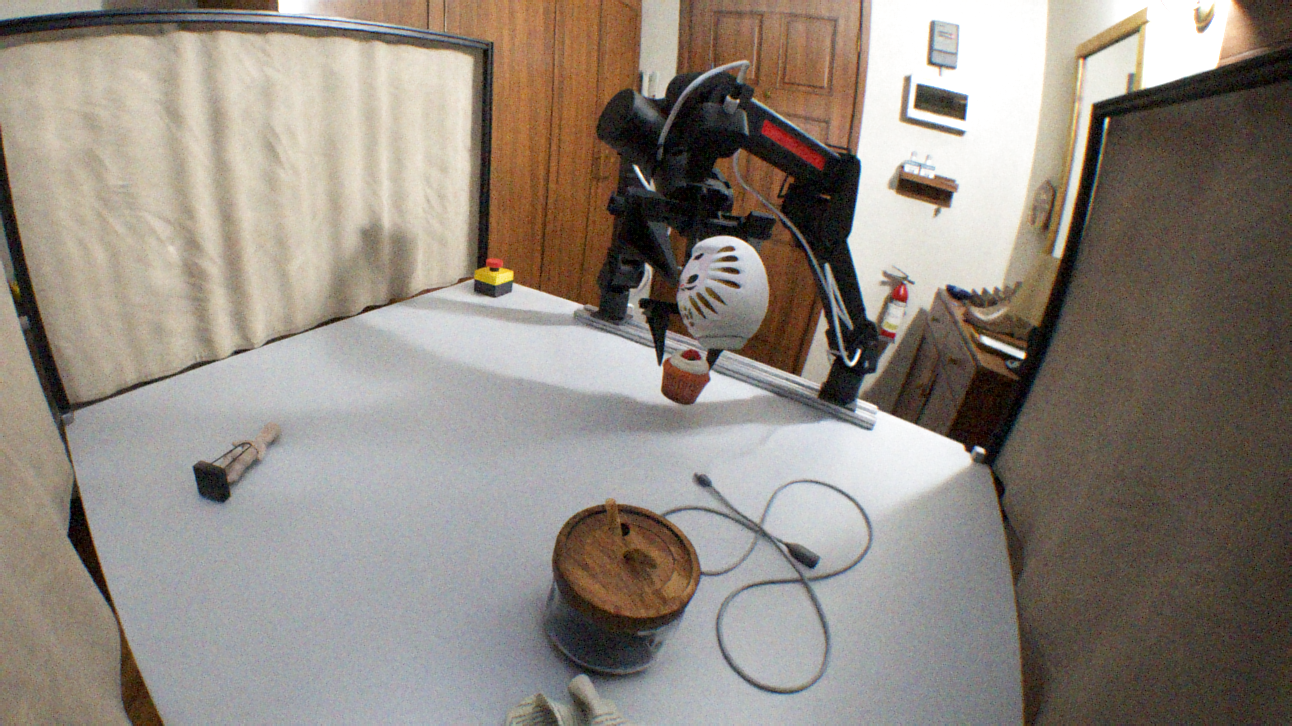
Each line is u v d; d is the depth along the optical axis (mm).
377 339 934
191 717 296
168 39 611
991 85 1086
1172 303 148
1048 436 348
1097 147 268
